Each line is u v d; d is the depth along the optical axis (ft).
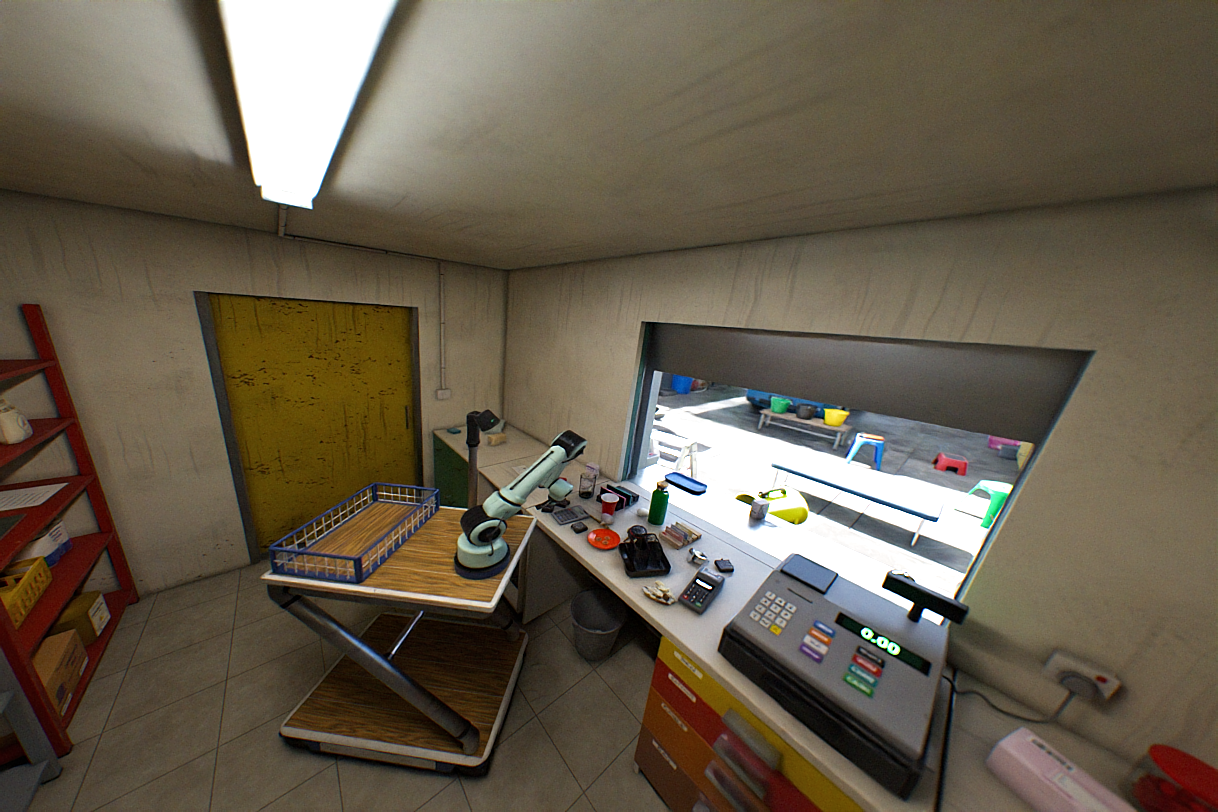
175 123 2.178
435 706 3.709
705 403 24.069
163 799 3.549
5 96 2.000
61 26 1.421
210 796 3.593
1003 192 2.315
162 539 5.828
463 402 8.550
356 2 0.975
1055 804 2.112
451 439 7.754
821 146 1.912
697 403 23.888
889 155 1.955
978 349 3.034
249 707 4.394
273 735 4.130
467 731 3.766
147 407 5.296
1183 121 1.508
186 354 5.392
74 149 2.719
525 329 7.996
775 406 17.848
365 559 3.614
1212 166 1.836
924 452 16.684
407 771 3.896
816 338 3.945
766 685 2.658
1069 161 1.885
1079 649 2.601
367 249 6.399
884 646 2.714
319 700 4.204
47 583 4.286
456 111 1.827
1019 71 1.302
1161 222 2.182
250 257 5.527
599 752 4.191
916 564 8.196
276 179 2.498
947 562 8.355
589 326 6.329
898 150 1.897
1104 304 2.364
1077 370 2.683
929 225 2.946
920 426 21.853
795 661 2.685
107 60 1.615
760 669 2.774
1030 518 2.709
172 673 4.721
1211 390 2.122
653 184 2.596
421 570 3.562
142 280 4.919
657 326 5.590
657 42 1.287
